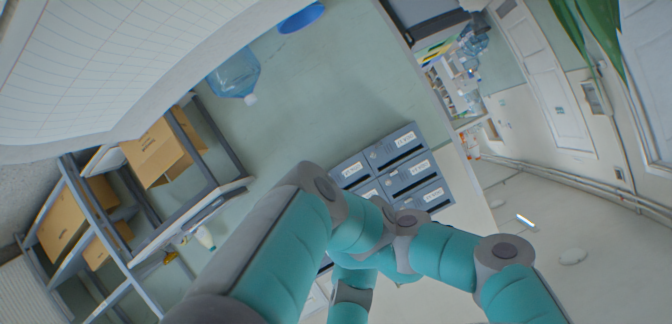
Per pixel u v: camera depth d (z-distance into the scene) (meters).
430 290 2.168
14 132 0.207
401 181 1.610
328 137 1.758
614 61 0.293
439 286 2.153
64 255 1.768
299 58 1.556
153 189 1.893
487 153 7.988
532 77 3.630
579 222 3.517
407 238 0.133
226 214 1.971
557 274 3.002
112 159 1.558
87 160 1.697
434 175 1.718
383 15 1.433
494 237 0.122
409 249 0.135
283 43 1.513
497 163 7.606
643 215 2.921
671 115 2.077
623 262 2.594
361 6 1.410
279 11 0.370
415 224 0.136
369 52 1.538
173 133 1.432
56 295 1.834
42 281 1.698
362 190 1.637
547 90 3.492
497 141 6.664
